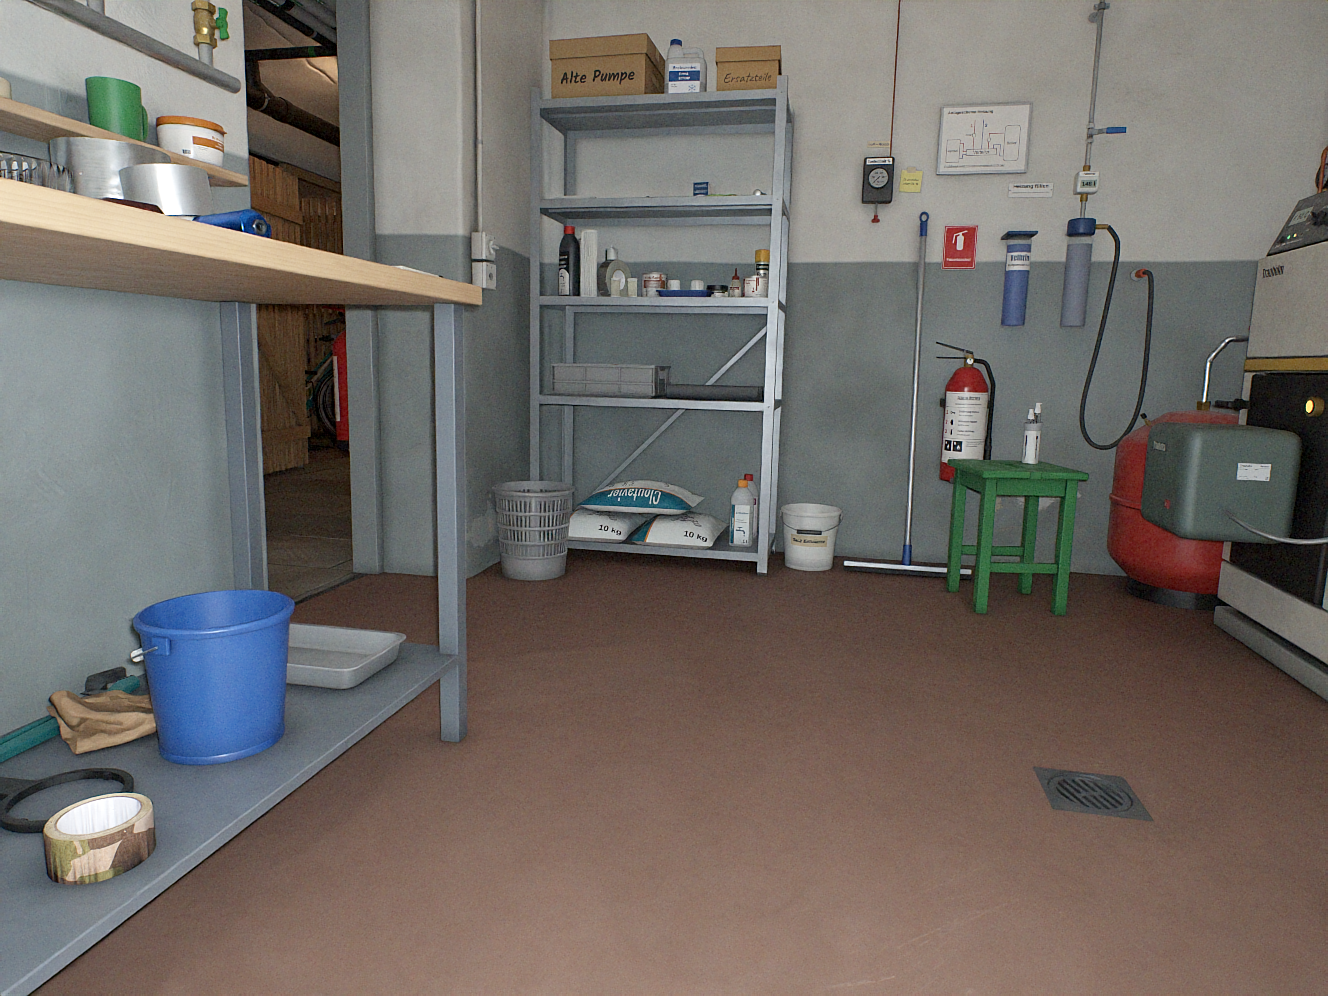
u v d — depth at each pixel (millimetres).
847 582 2913
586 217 3310
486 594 2658
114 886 881
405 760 1547
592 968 1027
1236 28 2803
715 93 2792
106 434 1419
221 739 1146
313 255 1053
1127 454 2750
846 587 2846
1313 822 1405
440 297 1392
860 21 3046
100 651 1432
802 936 1093
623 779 1495
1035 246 3023
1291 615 2058
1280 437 1983
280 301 1569
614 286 3018
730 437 3354
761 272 3113
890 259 3133
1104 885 1218
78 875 881
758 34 3123
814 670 2057
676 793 1451
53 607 1339
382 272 1212
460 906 1137
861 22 3046
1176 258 2933
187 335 1582
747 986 1003
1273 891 1213
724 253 3260
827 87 3098
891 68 3045
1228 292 2914
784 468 3325
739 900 1164
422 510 2848
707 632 2331
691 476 3409
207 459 1650
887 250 3131
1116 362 3019
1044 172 2983
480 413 2895
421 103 2651
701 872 1226
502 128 2947
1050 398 3084
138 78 1446
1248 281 2897
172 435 1559
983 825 1371
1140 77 2882
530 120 2934
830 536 3056
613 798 1429
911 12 3005
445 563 1576
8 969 760
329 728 1268
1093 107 2837
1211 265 2914
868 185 3066
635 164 3286
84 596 1395
